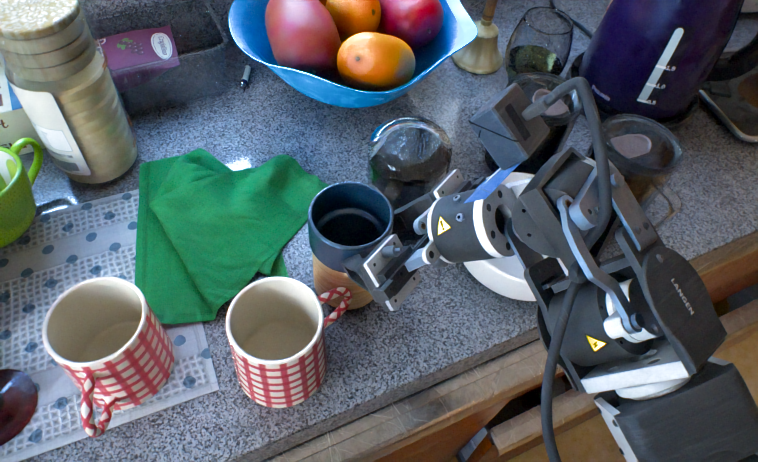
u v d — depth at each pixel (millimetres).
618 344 345
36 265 601
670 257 343
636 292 348
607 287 328
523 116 358
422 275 617
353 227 579
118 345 541
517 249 404
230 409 517
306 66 654
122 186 678
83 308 503
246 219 634
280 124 758
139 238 627
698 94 827
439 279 615
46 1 539
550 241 367
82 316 509
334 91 655
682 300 331
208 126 750
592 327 353
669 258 342
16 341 546
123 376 467
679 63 691
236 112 769
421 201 522
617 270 349
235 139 737
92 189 673
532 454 1332
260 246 622
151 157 710
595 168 366
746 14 985
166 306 576
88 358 532
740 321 1078
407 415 582
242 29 699
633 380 345
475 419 805
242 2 719
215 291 579
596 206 335
